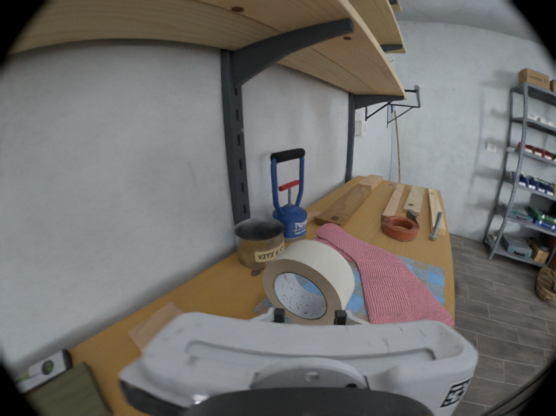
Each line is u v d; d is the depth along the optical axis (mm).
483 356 664
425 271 351
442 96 1593
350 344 105
